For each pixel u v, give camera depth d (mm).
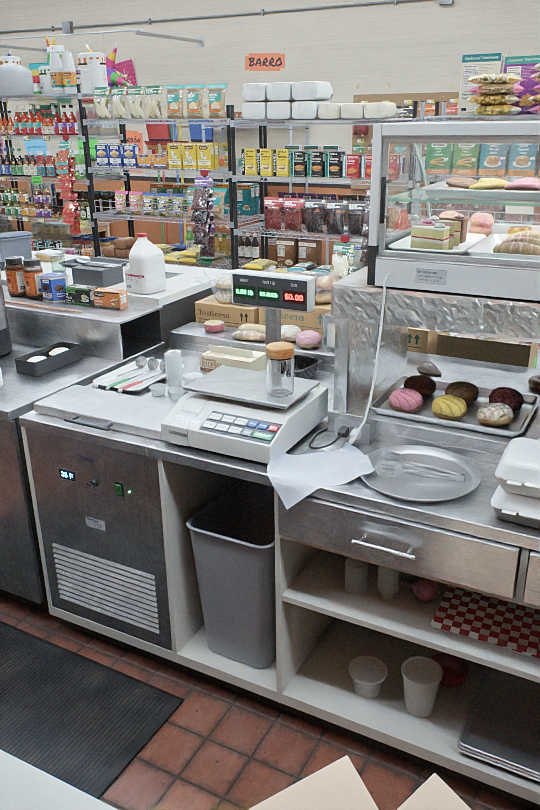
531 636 1978
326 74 6244
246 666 2423
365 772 2188
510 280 1882
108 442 2283
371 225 2006
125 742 2292
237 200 5172
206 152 4846
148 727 2346
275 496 2047
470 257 1922
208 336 3050
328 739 2303
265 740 2302
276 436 2063
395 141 1912
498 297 1935
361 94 6140
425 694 2164
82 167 5412
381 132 1910
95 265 3415
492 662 1905
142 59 7018
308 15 6149
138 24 6913
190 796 2120
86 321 2965
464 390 2277
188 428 2157
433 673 2189
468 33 5634
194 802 2102
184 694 2488
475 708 2207
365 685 2333
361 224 4465
